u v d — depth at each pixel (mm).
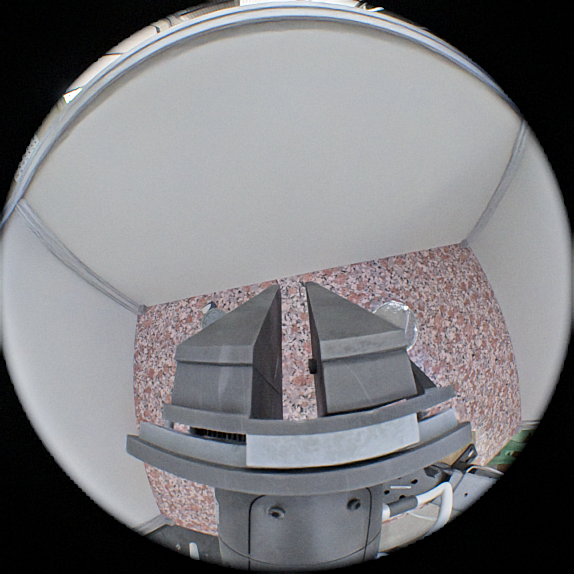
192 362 51
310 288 116
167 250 432
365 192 382
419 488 82
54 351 217
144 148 213
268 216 410
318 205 403
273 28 90
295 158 300
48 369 177
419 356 450
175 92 152
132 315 603
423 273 573
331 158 306
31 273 173
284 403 449
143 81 112
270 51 128
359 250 567
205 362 50
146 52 62
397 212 442
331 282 603
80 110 82
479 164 275
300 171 325
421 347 461
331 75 167
